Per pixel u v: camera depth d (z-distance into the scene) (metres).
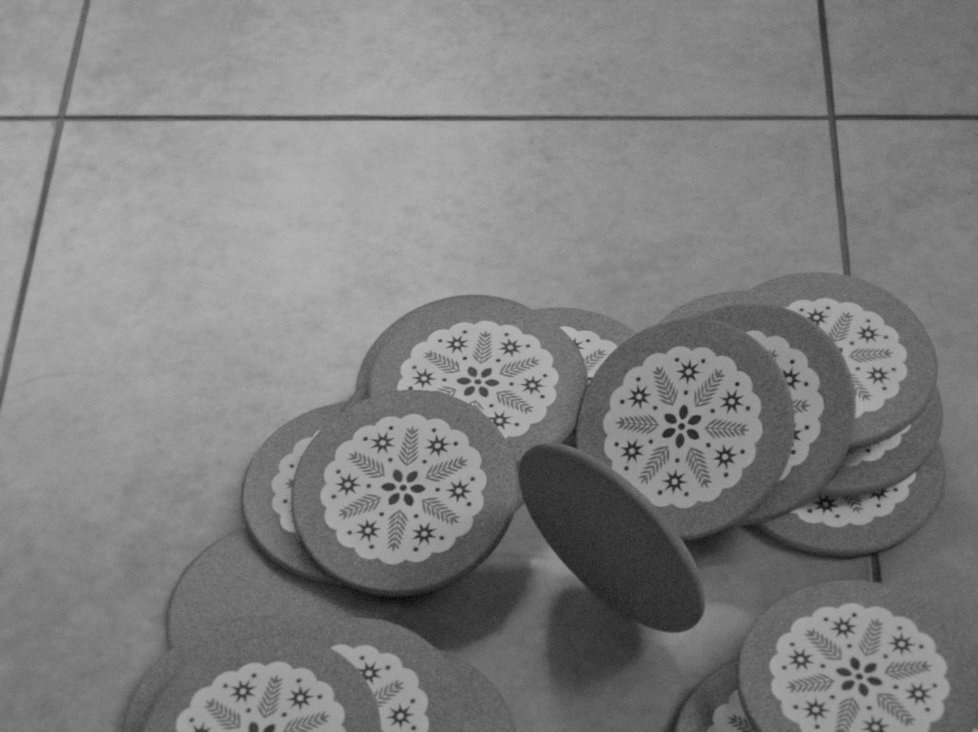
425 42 1.279
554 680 1.003
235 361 1.128
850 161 1.211
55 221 1.194
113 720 0.994
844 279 1.109
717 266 1.163
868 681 0.973
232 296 1.156
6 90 1.260
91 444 1.095
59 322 1.147
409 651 0.980
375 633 0.988
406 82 1.258
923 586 1.032
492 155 1.219
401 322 1.126
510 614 1.027
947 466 1.076
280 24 1.291
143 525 1.063
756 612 1.025
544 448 0.975
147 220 1.193
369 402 1.065
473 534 1.025
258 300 1.154
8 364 1.131
